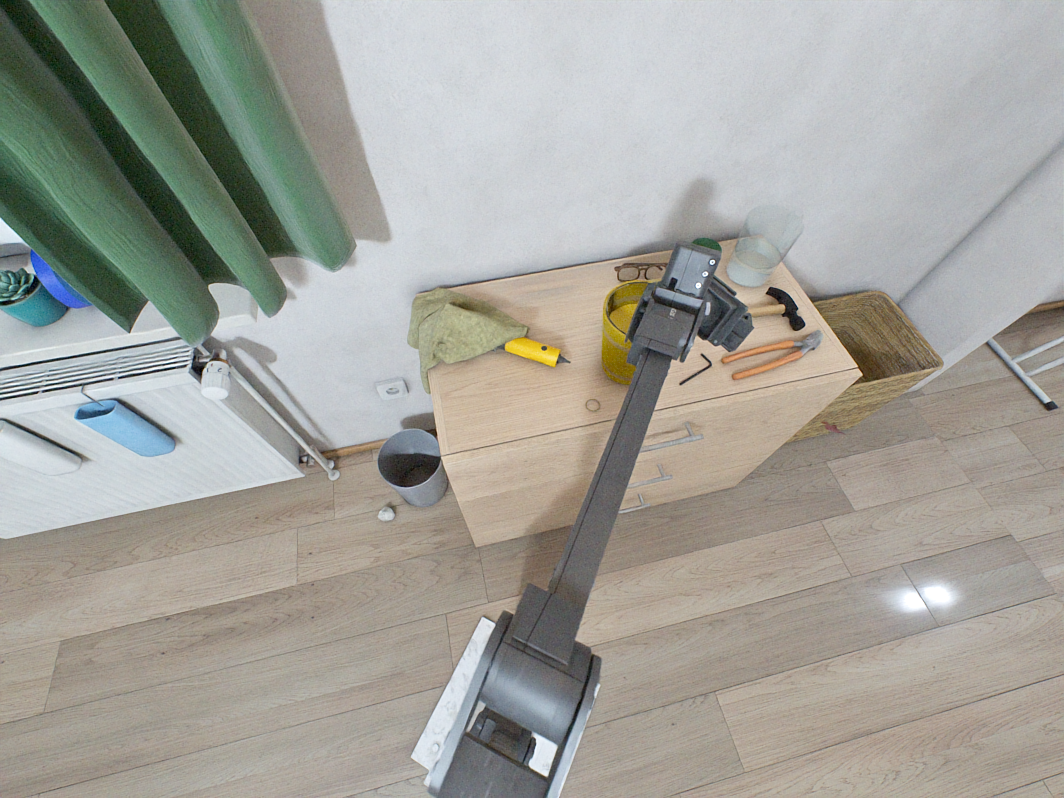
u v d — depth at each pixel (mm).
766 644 1371
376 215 910
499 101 782
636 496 1375
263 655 1364
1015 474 1634
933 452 1678
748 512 1571
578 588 367
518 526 1360
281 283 744
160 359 995
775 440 1215
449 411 924
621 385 953
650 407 468
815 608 1419
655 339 506
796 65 846
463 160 855
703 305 545
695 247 546
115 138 565
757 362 980
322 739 1261
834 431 1591
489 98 774
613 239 1106
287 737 1264
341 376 1314
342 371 1296
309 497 1606
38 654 1369
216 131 604
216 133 607
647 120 871
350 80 707
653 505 1519
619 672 1337
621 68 781
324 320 1116
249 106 530
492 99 777
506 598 1439
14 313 813
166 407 1061
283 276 982
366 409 1486
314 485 1628
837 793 1198
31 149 453
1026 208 1272
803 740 1254
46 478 1188
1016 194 1287
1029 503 1581
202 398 1056
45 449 1037
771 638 1378
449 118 787
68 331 853
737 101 879
